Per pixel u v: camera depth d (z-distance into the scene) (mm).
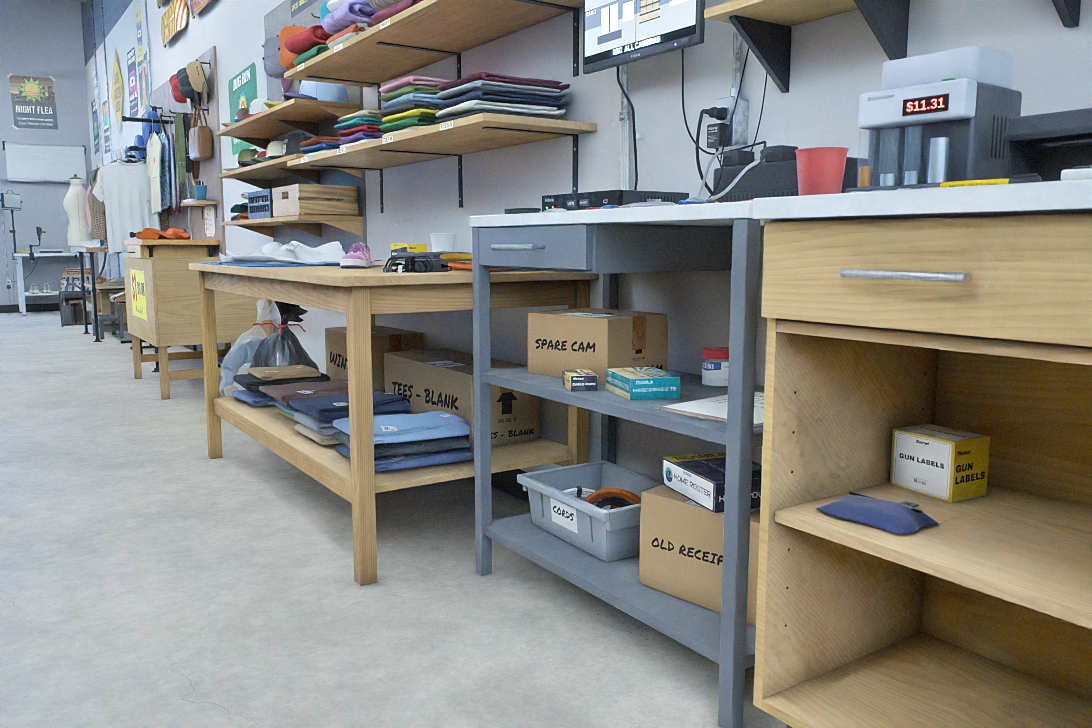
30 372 5618
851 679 1445
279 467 3234
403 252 2713
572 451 2456
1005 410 1461
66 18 10462
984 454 1414
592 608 1984
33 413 4261
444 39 2743
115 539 2445
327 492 2909
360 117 2870
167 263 4555
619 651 1774
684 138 2079
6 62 10174
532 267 1935
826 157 1219
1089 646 1378
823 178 1226
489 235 2015
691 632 1571
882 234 1119
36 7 10278
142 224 6790
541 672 1687
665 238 1809
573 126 2308
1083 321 926
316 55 3122
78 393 4831
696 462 1763
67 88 10550
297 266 2797
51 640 1823
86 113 10693
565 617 1936
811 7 1645
